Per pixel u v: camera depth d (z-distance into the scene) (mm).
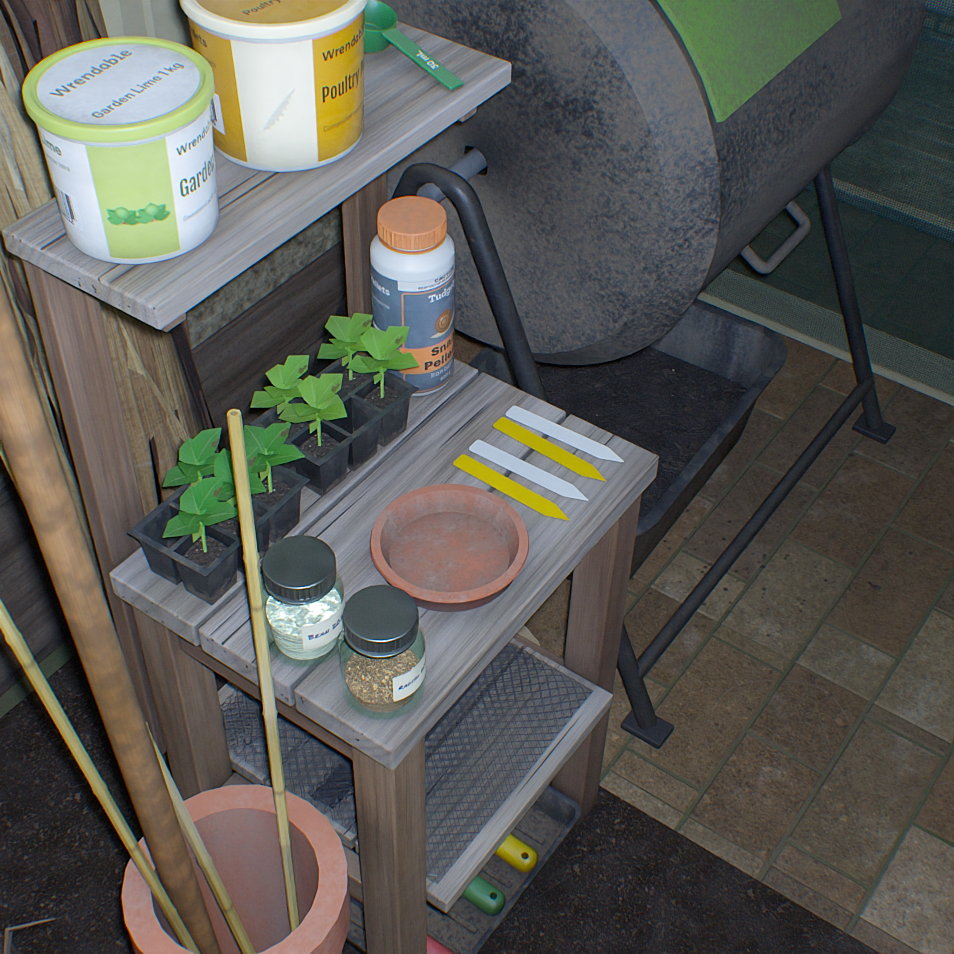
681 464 2106
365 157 1067
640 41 1331
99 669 972
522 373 1566
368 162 1064
